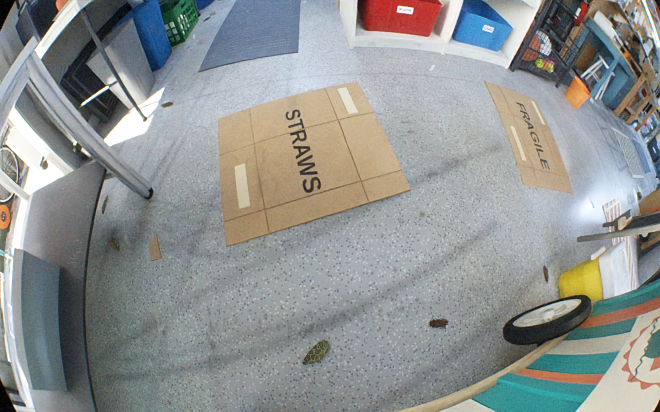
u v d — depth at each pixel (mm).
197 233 656
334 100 853
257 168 736
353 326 571
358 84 892
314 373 521
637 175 880
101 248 612
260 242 652
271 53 985
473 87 942
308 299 597
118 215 668
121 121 868
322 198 700
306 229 669
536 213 696
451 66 996
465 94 915
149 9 709
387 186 718
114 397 390
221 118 823
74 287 335
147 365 478
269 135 787
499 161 778
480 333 550
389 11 857
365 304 593
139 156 772
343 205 692
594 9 628
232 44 1042
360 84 900
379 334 563
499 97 926
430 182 733
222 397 475
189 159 759
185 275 605
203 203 694
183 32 1129
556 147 834
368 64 957
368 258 640
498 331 547
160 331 530
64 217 411
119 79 607
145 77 861
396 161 753
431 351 540
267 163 744
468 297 593
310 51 994
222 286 600
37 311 189
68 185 459
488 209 700
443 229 673
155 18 796
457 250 648
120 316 526
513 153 799
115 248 611
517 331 411
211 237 653
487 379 330
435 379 507
